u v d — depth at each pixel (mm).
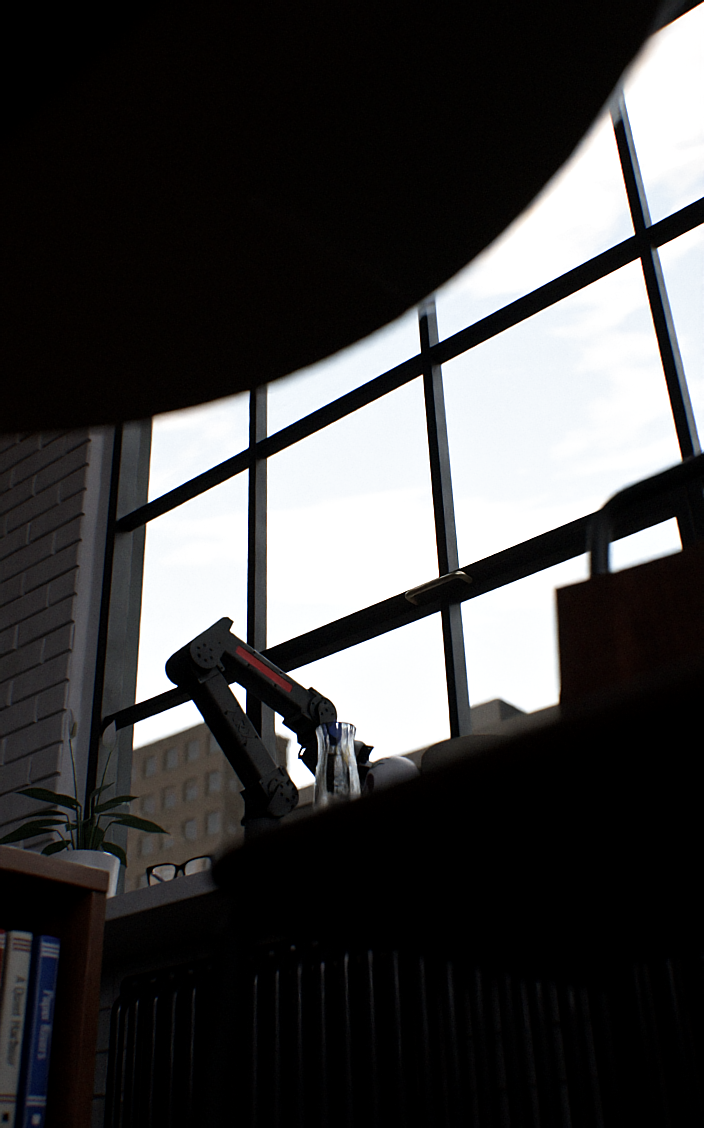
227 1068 571
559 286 2280
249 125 538
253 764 1926
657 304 2102
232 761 1949
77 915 1549
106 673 2764
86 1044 1461
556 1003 1643
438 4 489
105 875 1568
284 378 695
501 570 2102
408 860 601
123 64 508
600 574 1004
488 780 501
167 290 628
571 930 753
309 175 564
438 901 676
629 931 762
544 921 728
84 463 3014
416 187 573
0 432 729
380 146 551
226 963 595
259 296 634
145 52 503
